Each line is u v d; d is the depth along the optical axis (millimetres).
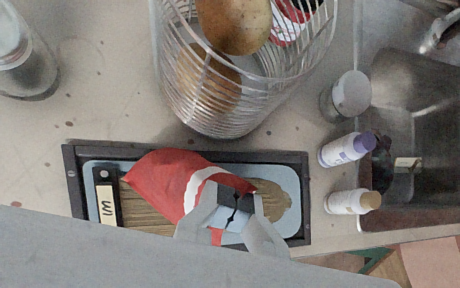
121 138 301
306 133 403
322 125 414
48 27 267
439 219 555
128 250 75
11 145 263
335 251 448
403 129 722
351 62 427
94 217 290
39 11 264
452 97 632
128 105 301
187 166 188
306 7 301
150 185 280
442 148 673
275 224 385
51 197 280
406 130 727
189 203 207
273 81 199
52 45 270
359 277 123
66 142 281
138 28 299
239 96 314
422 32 484
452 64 528
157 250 80
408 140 734
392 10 450
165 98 299
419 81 575
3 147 261
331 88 378
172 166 214
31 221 67
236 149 359
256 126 341
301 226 410
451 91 622
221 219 127
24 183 270
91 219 289
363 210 363
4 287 57
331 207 410
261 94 366
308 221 407
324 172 424
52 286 61
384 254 631
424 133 711
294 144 396
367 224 470
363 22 427
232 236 359
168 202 257
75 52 278
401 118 715
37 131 270
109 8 287
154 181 262
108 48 289
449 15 465
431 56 500
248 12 249
